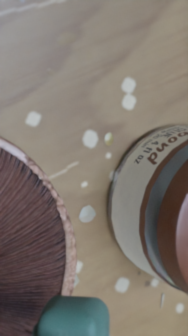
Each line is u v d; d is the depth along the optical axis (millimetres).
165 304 303
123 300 292
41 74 257
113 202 272
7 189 235
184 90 288
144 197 253
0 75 250
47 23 255
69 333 152
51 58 258
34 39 254
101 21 265
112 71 271
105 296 287
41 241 244
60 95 262
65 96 263
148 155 264
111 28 268
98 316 155
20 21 250
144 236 253
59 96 262
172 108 287
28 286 247
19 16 250
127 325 295
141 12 272
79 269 279
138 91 278
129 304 294
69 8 258
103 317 157
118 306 291
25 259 243
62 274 245
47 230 243
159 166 253
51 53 258
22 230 241
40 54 256
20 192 236
